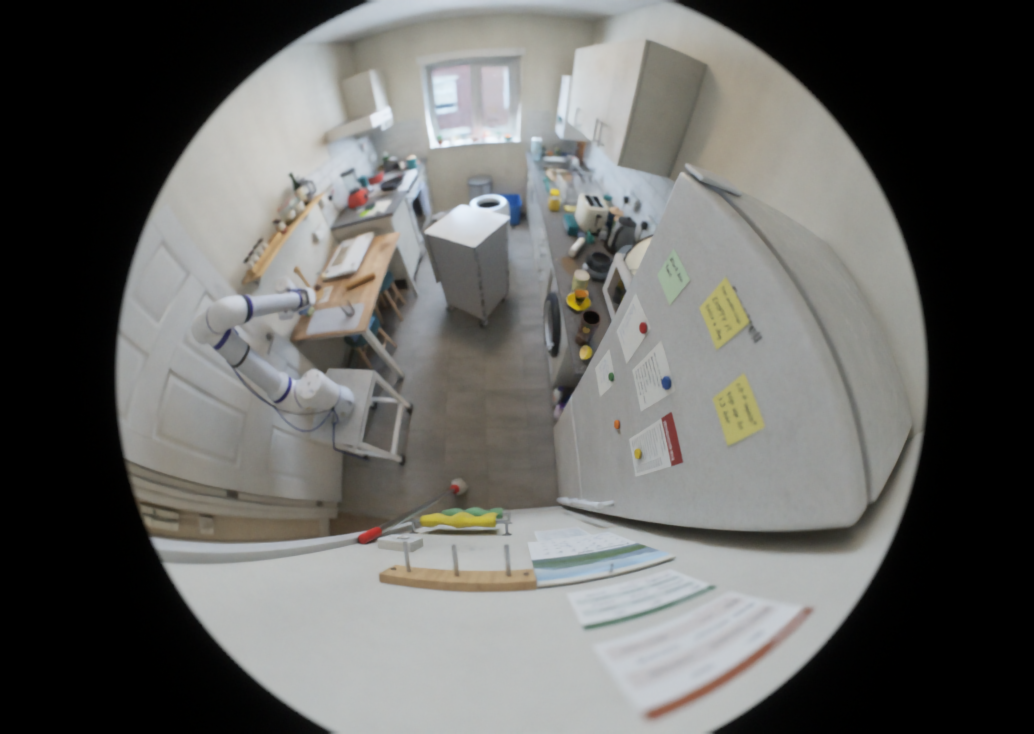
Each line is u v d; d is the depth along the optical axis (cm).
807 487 14.5
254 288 95.0
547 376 208.2
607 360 76.2
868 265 20.5
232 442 71.1
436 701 6.5
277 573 17.7
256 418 90.4
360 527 150.3
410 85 137.4
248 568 14.8
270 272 106.4
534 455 181.2
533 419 192.7
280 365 113.2
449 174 250.4
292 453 115.7
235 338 61.6
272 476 94.5
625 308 61.3
